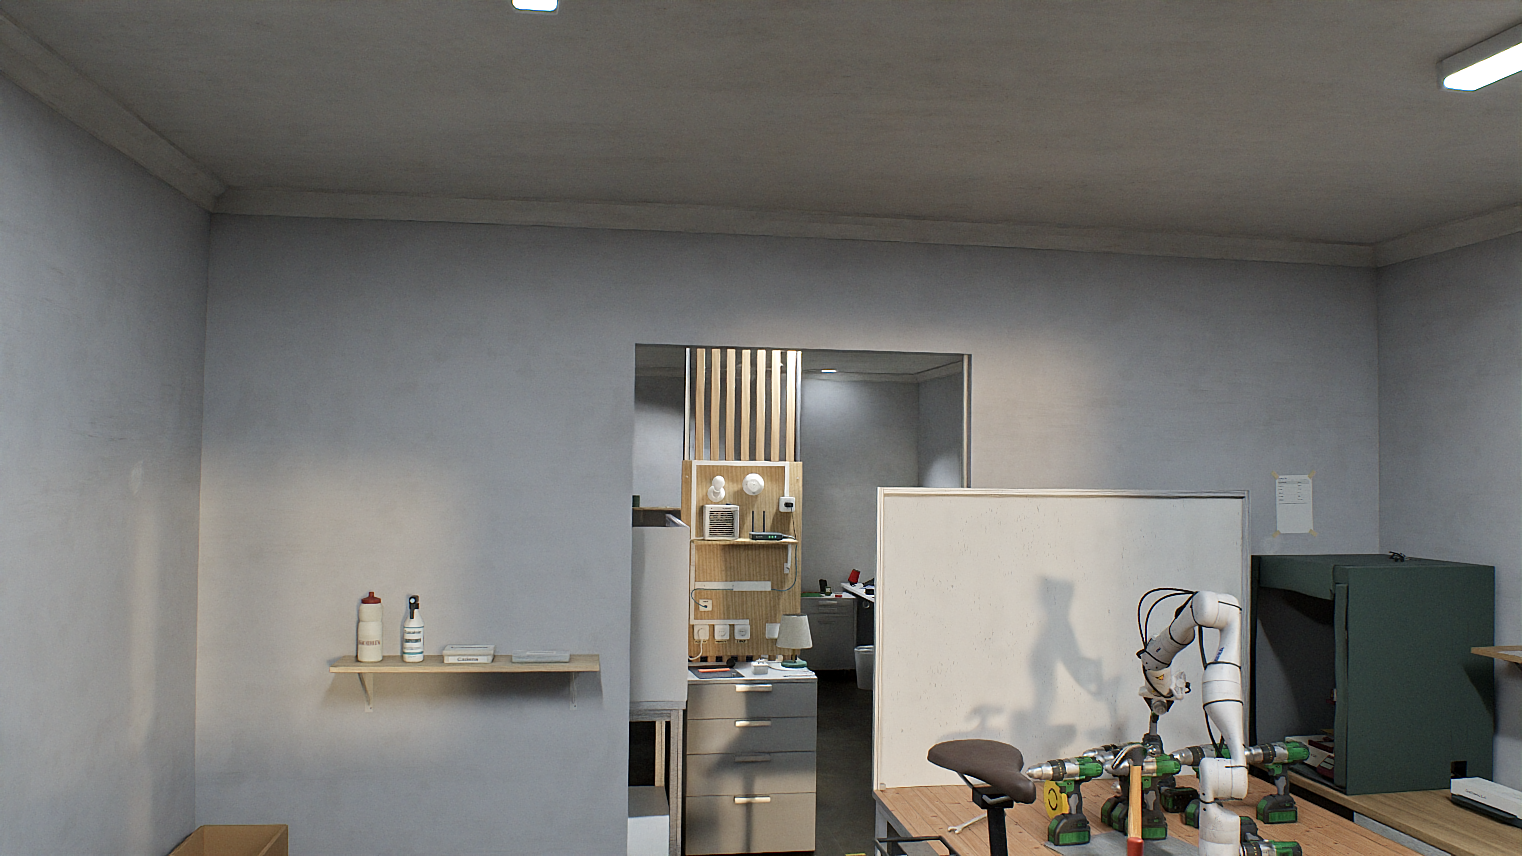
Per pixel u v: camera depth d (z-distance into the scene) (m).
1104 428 3.842
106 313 2.681
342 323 3.463
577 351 3.573
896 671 3.486
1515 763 3.336
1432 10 1.942
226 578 3.381
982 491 3.528
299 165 3.125
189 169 3.090
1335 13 1.975
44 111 2.331
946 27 2.097
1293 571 3.550
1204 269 3.925
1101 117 2.615
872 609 9.721
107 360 2.694
